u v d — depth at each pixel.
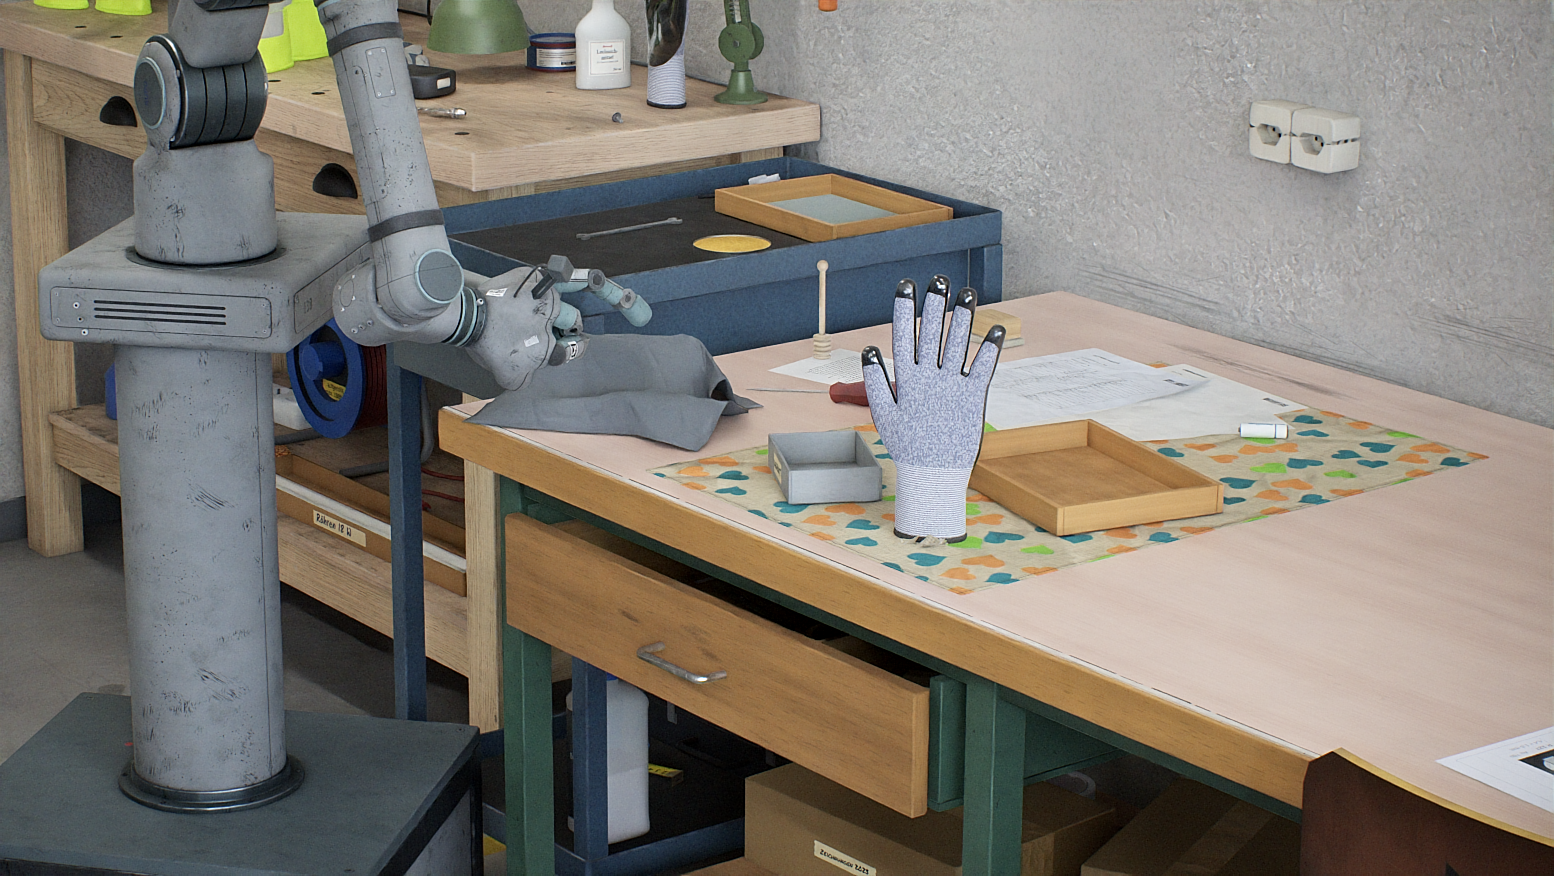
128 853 3.550
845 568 3.024
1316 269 3.777
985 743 2.972
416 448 4.093
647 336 3.554
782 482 3.232
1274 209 3.818
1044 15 4.085
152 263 3.545
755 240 3.946
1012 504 3.172
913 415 3.074
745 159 4.452
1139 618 2.888
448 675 4.955
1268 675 2.748
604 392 3.551
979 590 2.961
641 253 3.987
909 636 2.949
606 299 3.417
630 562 3.350
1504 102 3.517
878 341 3.810
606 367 3.559
